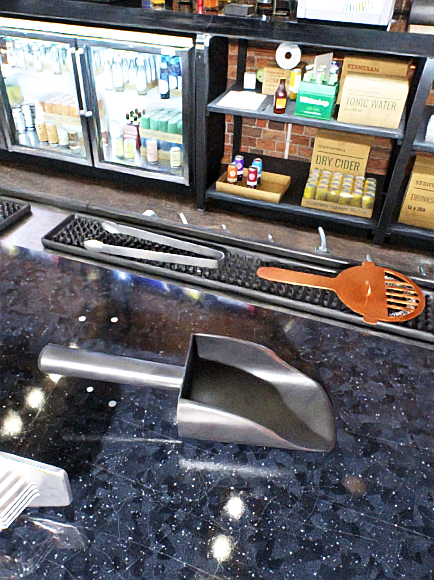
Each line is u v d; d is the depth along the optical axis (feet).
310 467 1.185
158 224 2.152
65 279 1.768
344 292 1.715
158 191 10.061
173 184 9.615
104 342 1.511
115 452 1.199
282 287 1.797
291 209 8.753
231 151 11.113
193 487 1.131
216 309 1.661
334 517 1.085
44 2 7.860
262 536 1.046
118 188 10.106
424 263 8.215
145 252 1.877
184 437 1.241
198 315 1.632
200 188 9.082
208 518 1.073
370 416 1.316
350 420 1.303
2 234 2.087
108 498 1.102
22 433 1.233
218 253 1.904
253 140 10.766
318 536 1.050
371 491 1.139
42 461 1.171
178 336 1.545
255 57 9.691
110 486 1.126
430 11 6.812
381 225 8.264
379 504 1.114
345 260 1.943
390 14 6.608
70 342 1.505
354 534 1.056
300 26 6.779
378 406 1.345
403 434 1.273
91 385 1.369
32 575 0.966
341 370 1.451
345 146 8.931
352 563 1.007
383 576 0.989
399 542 1.046
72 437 1.229
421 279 1.863
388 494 1.135
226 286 1.791
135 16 7.486
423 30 6.547
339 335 1.576
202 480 1.146
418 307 1.661
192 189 9.791
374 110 7.425
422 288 1.878
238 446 1.225
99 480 1.137
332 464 1.193
